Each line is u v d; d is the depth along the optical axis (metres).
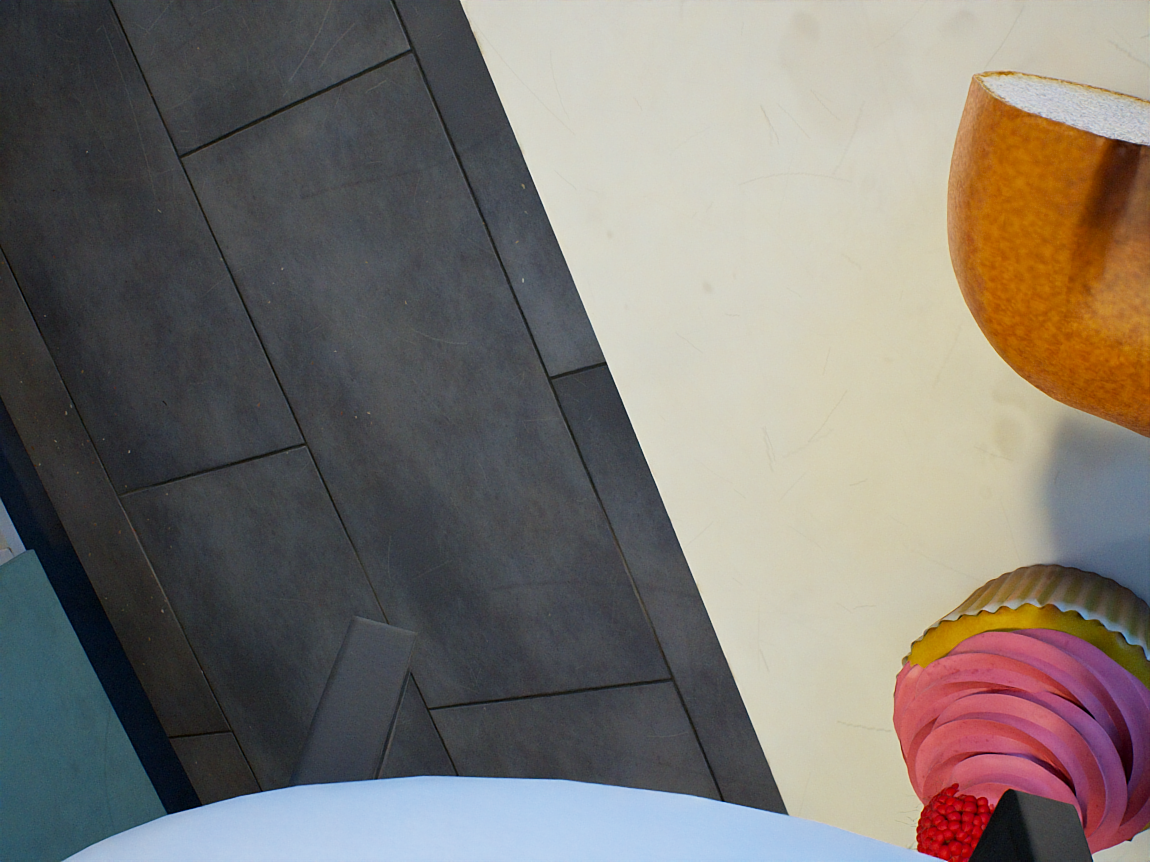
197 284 1.503
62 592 1.737
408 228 1.352
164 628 1.737
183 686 1.762
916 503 0.364
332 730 0.083
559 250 1.286
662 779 1.458
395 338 1.408
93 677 1.671
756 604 0.397
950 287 0.339
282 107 1.368
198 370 1.549
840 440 0.367
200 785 1.822
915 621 0.376
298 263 1.430
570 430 1.352
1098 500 0.341
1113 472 0.337
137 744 1.777
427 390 1.413
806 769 0.410
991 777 0.306
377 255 1.381
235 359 1.517
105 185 1.513
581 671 1.455
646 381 0.387
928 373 0.349
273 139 1.387
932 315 0.343
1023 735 0.308
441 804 0.061
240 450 1.564
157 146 1.459
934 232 0.336
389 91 1.306
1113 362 0.281
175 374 1.567
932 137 0.328
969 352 0.343
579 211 0.378
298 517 1.560
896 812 0.401
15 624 1.605
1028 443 0.344
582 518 1.383
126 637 1.779
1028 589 0.339
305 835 0.060
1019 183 0.278
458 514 1.453
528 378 1.352
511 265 1.315
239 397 1.535
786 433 0.373
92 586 1.771
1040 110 0.276
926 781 0.321
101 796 1.647
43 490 1.743
